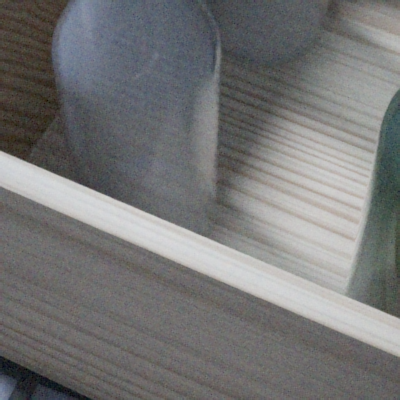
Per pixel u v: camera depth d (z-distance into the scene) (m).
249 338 0.387
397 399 0.373
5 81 0.484
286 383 0.402
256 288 0.361
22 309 0.462
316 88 0.560
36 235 0.399
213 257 0.367
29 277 0.432
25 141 0.529
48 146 0.541
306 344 0.371
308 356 0.378
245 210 0.523
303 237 0.516
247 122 0.549
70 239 0.389
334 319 0.355
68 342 0.467
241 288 0.362
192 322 0.397
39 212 0.384
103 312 0.426
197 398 0.452
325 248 0.513
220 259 0.366
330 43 0.575
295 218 0.521
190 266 0.366
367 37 0.577
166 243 0.369
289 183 0.531
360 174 0.534
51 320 0.457
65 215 0.377
